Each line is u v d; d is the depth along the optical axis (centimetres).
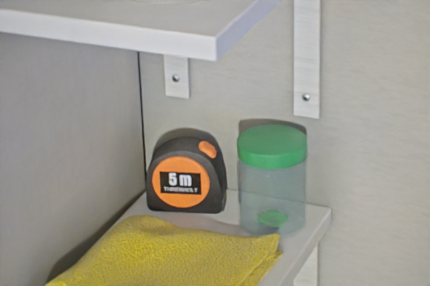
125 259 103.3
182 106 115.1
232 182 116.6
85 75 103.1
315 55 106.6
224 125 114.1
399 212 110.6
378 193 110.6
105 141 108.5
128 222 108.0
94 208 108.6
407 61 103.9
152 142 118.3
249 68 110.4
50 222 101.3
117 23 82.8
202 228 110.3
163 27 81.9
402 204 110.1
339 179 111.7
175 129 116.6
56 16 84.4
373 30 103.9
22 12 85.4
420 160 107.5
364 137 108.7
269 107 111.3
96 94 105.5
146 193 112.5
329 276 116.8
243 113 112.7
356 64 105.9
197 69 112.7
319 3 104.3
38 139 97.3
